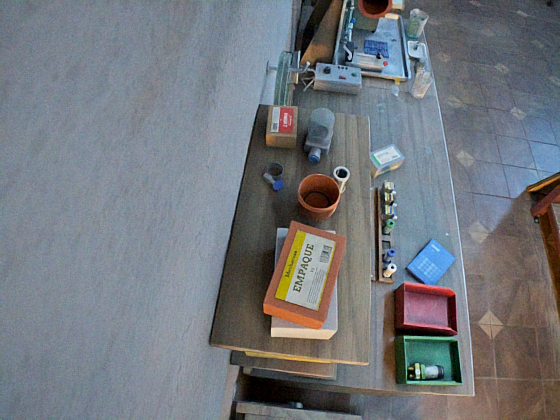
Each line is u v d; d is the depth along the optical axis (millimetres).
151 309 227
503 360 1731
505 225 2140
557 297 1910
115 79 148
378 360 984
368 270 487
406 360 982
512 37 3224
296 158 577
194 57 250
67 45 112
